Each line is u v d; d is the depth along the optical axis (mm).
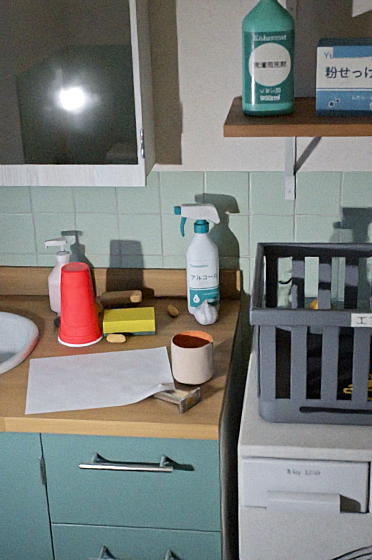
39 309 2062
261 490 1526
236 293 2066
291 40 1684
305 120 1690
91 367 1794
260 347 1503
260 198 1987
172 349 1707
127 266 2092
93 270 2091
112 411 1637
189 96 1923
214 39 1871
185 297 2087
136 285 2091
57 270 2014
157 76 1916
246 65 1703
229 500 1852
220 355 1822
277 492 1517
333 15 1823
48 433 1658
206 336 1740
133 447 1645
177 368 1707
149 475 1664
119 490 1686
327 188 1959
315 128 1661
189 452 1634
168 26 1874
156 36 1884
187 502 1676
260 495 1530
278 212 1994
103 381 1739
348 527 1536
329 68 1682
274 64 1691
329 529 1543
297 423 1555
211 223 2024
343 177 1945
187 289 2008
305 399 1531
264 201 1989
